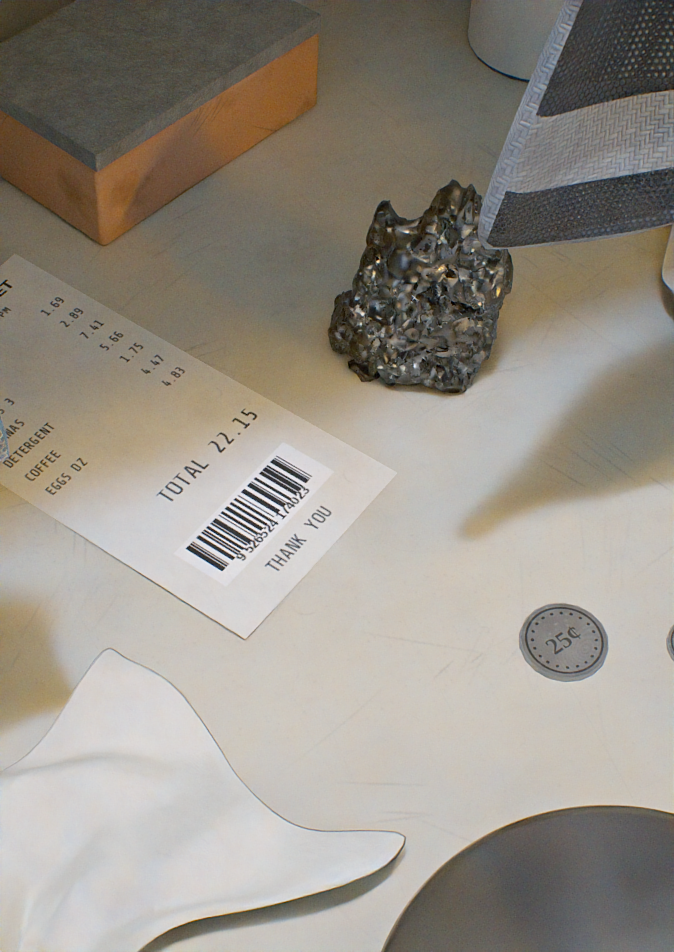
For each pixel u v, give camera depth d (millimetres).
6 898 360
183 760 391
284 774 392
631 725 405
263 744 397
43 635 415
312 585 429
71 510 441
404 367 469
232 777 387
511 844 355
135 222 515
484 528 444
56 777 375
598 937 339
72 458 453
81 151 484
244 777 391
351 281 505
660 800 391
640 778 395
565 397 477
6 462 451
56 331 485
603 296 505
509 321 496
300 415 468
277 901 356
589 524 446
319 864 363
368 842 369
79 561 431
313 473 453
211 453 457
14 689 404
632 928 340
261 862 367
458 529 443
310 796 388
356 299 461
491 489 453
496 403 474
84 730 388
